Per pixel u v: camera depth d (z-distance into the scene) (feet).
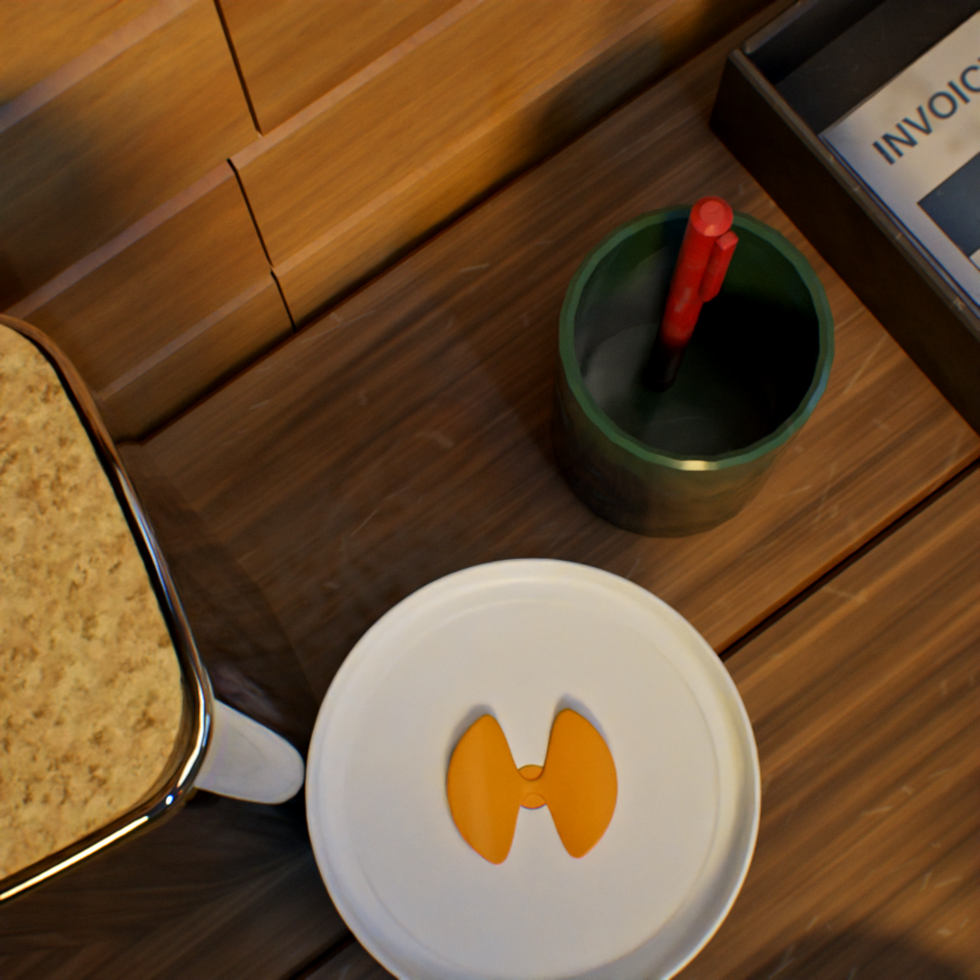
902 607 1.841
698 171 1.950
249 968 1.766
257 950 1.770
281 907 1.779
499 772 1.445
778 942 1.768
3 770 0.928
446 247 1.933
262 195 1.600
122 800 0.924
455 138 1.787
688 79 1.974
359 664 1.468
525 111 1.850
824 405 1.890
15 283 1.433
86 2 1.161
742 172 1.949
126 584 0.949
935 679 1.825
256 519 1.867
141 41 1.245
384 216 1.844
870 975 1.760
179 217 1.524
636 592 1.458
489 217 1.940
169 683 0.937
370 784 1.453
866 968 1.762
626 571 1.852
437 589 1.465
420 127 1.704
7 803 0.924
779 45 1.836
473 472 1.877
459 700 1.467
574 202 1.943
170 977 1.765
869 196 1.752
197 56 1.314
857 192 1.751
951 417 1.886
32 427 0.968
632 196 1.944
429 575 1.853
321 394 1.897
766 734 1.814
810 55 1.950
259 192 1.591
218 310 1.784
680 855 1.438
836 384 1.895
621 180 1.948
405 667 1.474
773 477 1.873
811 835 1.791
